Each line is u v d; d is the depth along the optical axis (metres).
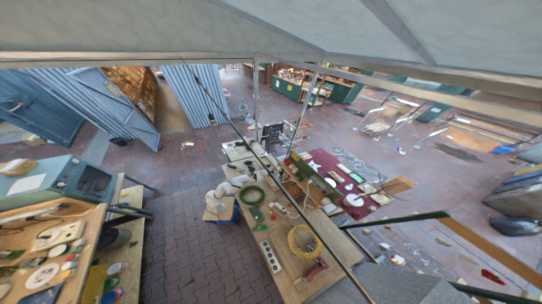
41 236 1.049
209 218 1.497
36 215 1.087
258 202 1.478
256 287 1.493
